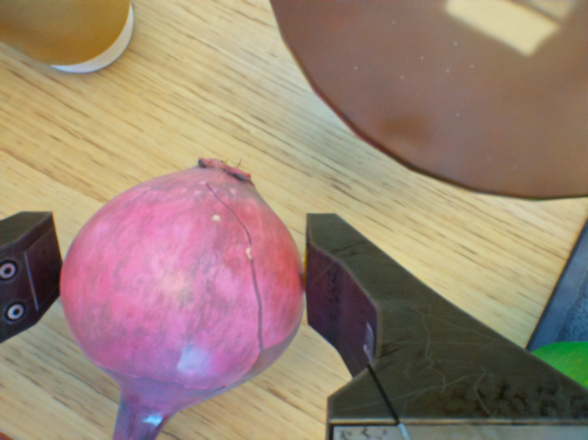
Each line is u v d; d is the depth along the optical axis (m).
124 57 0.197
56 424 0.181
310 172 0.192
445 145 0.068
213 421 0.182
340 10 0.067
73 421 0.182
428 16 0.063
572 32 0.061
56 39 0.156
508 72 0.063
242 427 0.182
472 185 0.069
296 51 0.071
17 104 0.194
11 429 0.181
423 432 0.067
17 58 0.196
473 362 0.079
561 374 0.077
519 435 0.067
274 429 0.181
